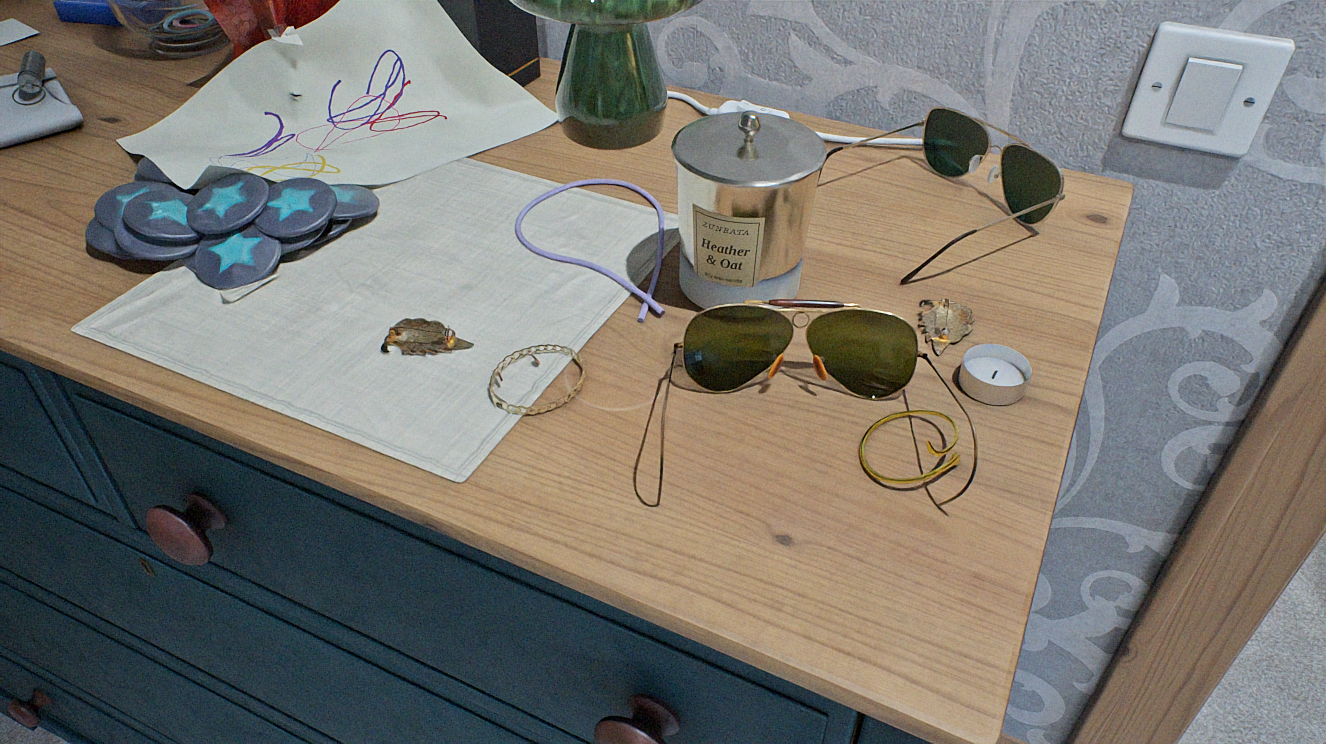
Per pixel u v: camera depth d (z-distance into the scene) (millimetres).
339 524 592
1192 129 723
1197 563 934
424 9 813
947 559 474
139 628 904
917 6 767
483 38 807
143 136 799
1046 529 490
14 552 935
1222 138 718
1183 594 971
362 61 820
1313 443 816
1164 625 1006
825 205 724
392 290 639
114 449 678
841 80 831
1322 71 674
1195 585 957
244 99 811
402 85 840
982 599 456
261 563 684
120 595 870
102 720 1197
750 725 514
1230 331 811
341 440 535
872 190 741
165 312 620
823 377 551
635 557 474
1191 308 813
